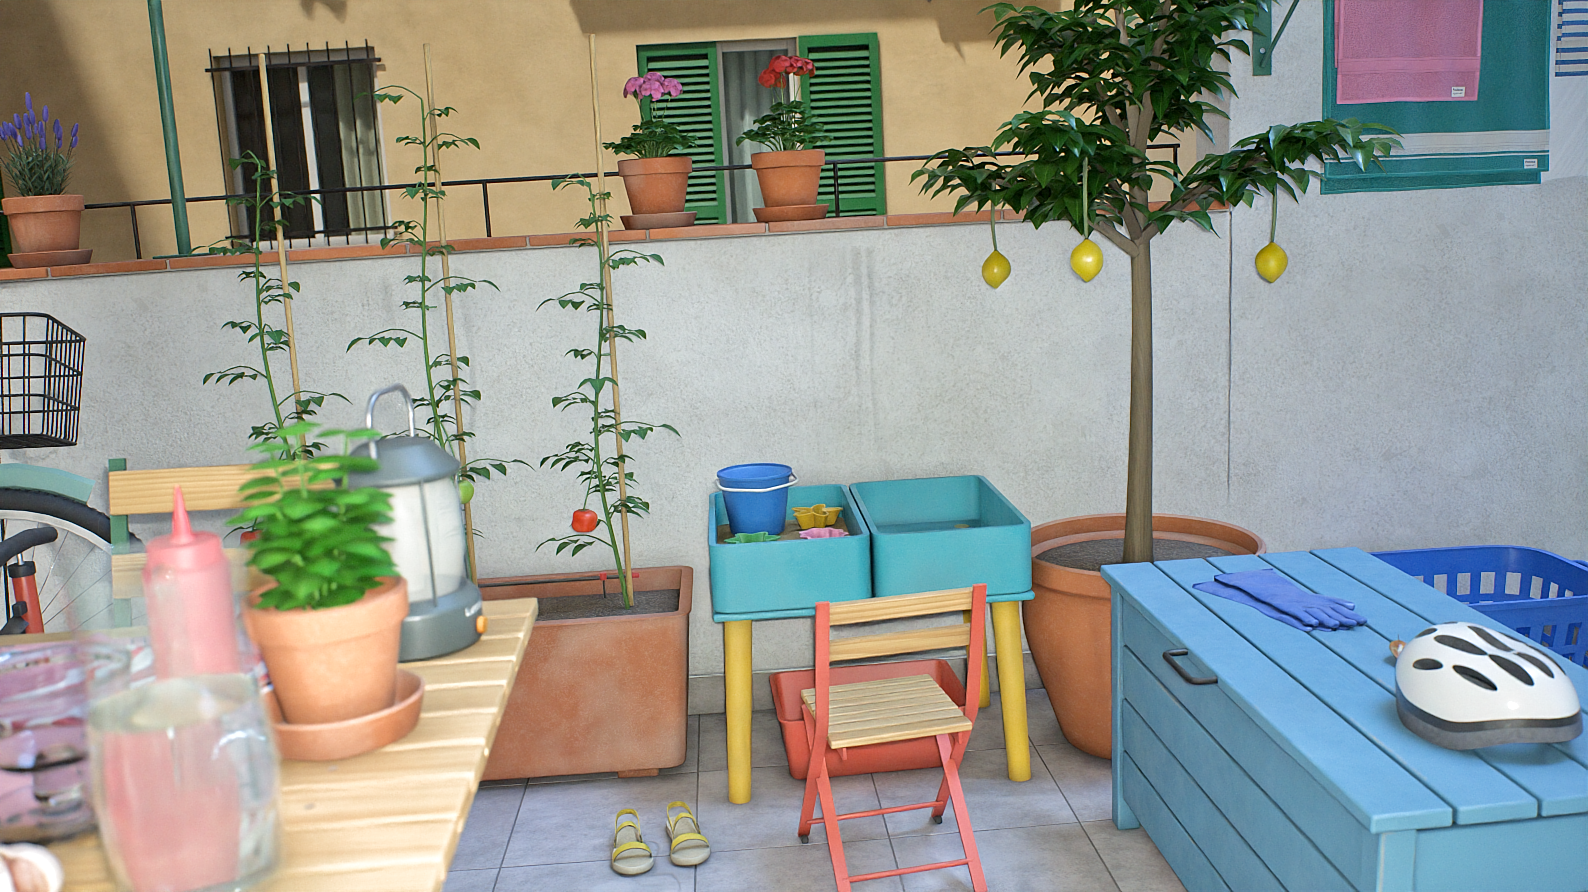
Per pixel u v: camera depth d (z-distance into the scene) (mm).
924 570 2331
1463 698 1395
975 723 2728
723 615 2324
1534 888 1318
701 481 2775
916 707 2100
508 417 2724
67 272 2599
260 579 1587
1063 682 2482
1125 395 2798
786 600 2325
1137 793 2132
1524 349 2835
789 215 2700
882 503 2765
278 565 919
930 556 2327
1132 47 2375
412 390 2701
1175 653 1781
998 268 2469
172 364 2660
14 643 1204
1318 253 2767
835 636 2857
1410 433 2854
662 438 2752
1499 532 2911
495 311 2682
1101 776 2444
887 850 2211
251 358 2668
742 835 2293
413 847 768
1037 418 2795
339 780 867
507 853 2269
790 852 2222
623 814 2315
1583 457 2891
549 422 2731
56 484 2404
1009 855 2170
